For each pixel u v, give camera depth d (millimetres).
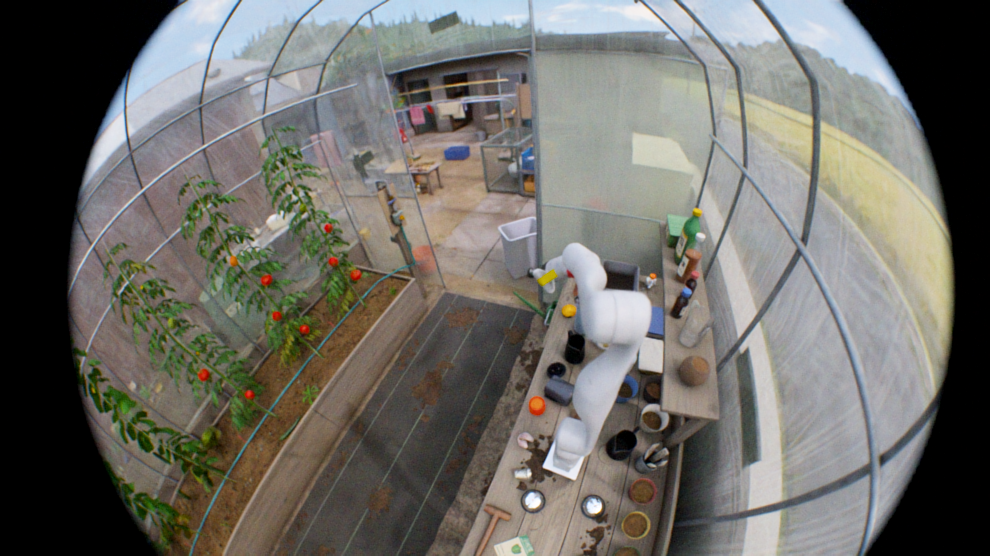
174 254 1748
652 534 666
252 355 1805
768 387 689
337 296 1829
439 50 1288
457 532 1285
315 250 1680
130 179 1007
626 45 998
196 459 854
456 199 4321
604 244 1897
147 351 1465
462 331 2384
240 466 1183
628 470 842
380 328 2043
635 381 1007
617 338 430
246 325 2359
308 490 1416
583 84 7988
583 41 1055
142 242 1337
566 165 5092
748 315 907
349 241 3734
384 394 1983
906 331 1438
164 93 1211
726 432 752
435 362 2173
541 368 1187
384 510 1367
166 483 835
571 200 1759
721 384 902
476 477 1528
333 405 1673
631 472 835
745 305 945
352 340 1943
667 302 913
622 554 601
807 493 240
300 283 3129
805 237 421
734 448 666
